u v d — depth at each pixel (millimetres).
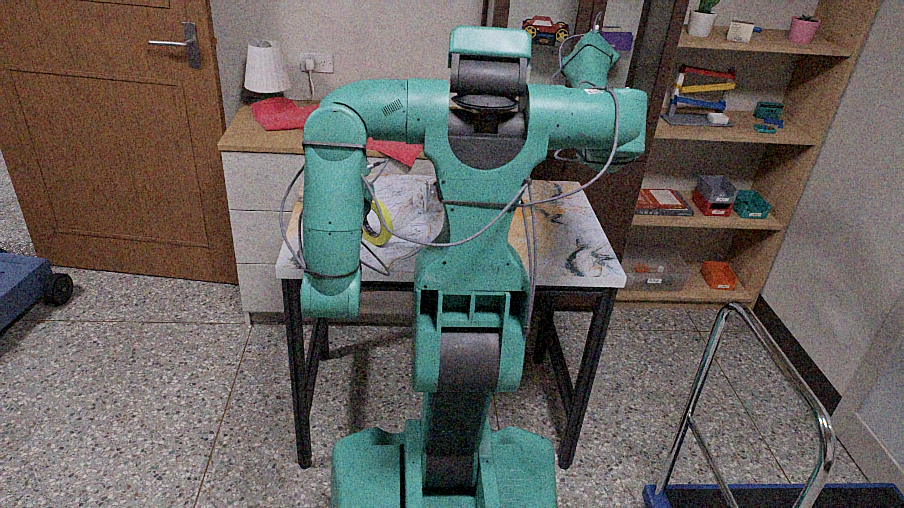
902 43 1967
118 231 2547
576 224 1777
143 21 2087
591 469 1977
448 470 1429
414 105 943
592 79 1404
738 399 2288
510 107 963
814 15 2340
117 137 2322
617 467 1991
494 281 1083
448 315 1125
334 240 961
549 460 1522
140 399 2087
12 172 2437
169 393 2118
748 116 2484
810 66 2355
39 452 1886
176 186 2414
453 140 976
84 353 2249
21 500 1749
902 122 1959
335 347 2369
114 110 2265
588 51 1449
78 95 2245
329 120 936
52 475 1823
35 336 2305
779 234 2518
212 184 2397
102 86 2220
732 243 2867
